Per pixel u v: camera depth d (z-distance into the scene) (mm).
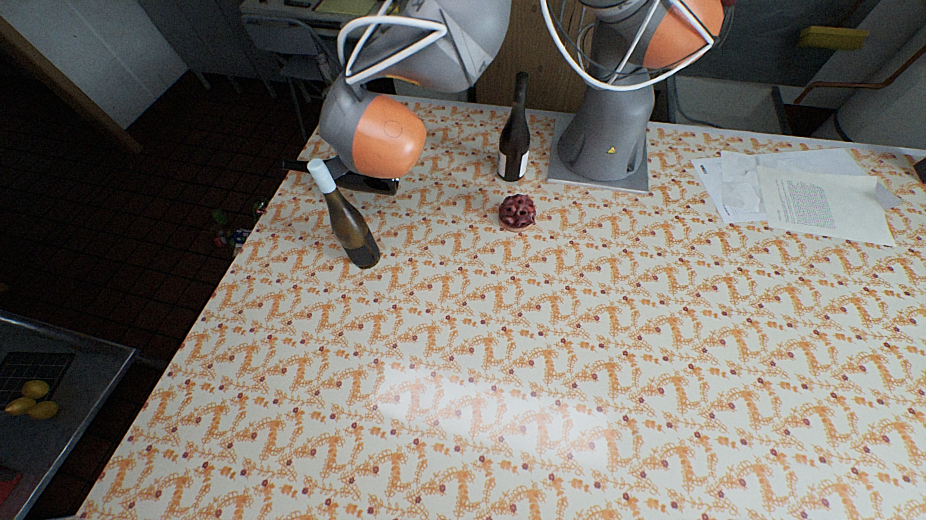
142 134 2375
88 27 2003
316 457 676
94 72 2070
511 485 638
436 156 1066
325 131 531
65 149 2439
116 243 2007
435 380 737
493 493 634
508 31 1725
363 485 650
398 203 981
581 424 682
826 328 751
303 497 645
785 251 848
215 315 837
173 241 1993
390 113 524
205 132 2456
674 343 751
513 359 751
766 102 2038
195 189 2188
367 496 641
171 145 2405
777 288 802
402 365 756
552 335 773
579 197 960
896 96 1565
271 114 2520
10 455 1224
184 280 1861
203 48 2357
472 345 771
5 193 2252
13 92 2821
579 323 783
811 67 1905
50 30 1858
